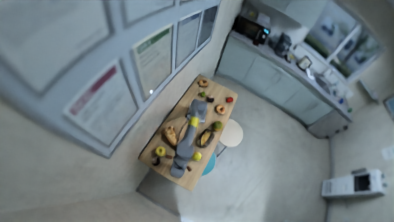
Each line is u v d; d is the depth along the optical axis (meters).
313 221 1.090
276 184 1.485
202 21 0.701
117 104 0.415
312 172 1.600
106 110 0.370
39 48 0.109
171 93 0.920
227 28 1.515
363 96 1.238
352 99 1.452
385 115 0.786
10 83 0.079
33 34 0.089
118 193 0.766
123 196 0.806
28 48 0.091
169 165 0.855
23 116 0.117
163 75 0.646
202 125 1.057
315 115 1.762
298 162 1.698
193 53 0.876
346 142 1.529
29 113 0.123
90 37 0.203
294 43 1.659
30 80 0.113
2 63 0.058
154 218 0.744
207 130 0.991
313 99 1.607
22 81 0.097
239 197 1.370
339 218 0.855
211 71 2.045
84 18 0.164
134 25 0.306
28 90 0.114
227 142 1.305
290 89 1.773
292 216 1.186
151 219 0.696
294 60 1.676
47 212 0.164
